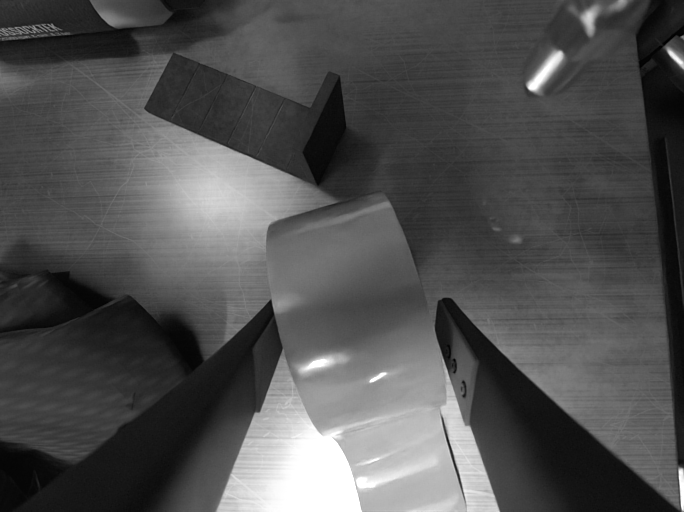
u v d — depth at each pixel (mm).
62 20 160
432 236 160
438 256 158
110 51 180
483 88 165
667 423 145
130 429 51
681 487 143
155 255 168
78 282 169
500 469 62
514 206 158
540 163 159
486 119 163
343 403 93
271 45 174
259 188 167
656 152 296
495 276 156
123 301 145
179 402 57
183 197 169
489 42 167
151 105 170
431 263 158
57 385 126
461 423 151
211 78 169
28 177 176
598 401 148
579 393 149
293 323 89
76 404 130
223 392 63
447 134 164
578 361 150
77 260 170
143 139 174
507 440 59
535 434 53
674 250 279
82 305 149
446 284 157
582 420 148
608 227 155
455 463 150
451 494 127
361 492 132
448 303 108
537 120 161
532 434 53
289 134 164
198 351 162
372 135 166
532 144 160
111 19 161
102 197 172
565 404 149
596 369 149
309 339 88
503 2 168
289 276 92
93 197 173
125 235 170
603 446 50
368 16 172
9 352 124
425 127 165
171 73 171
